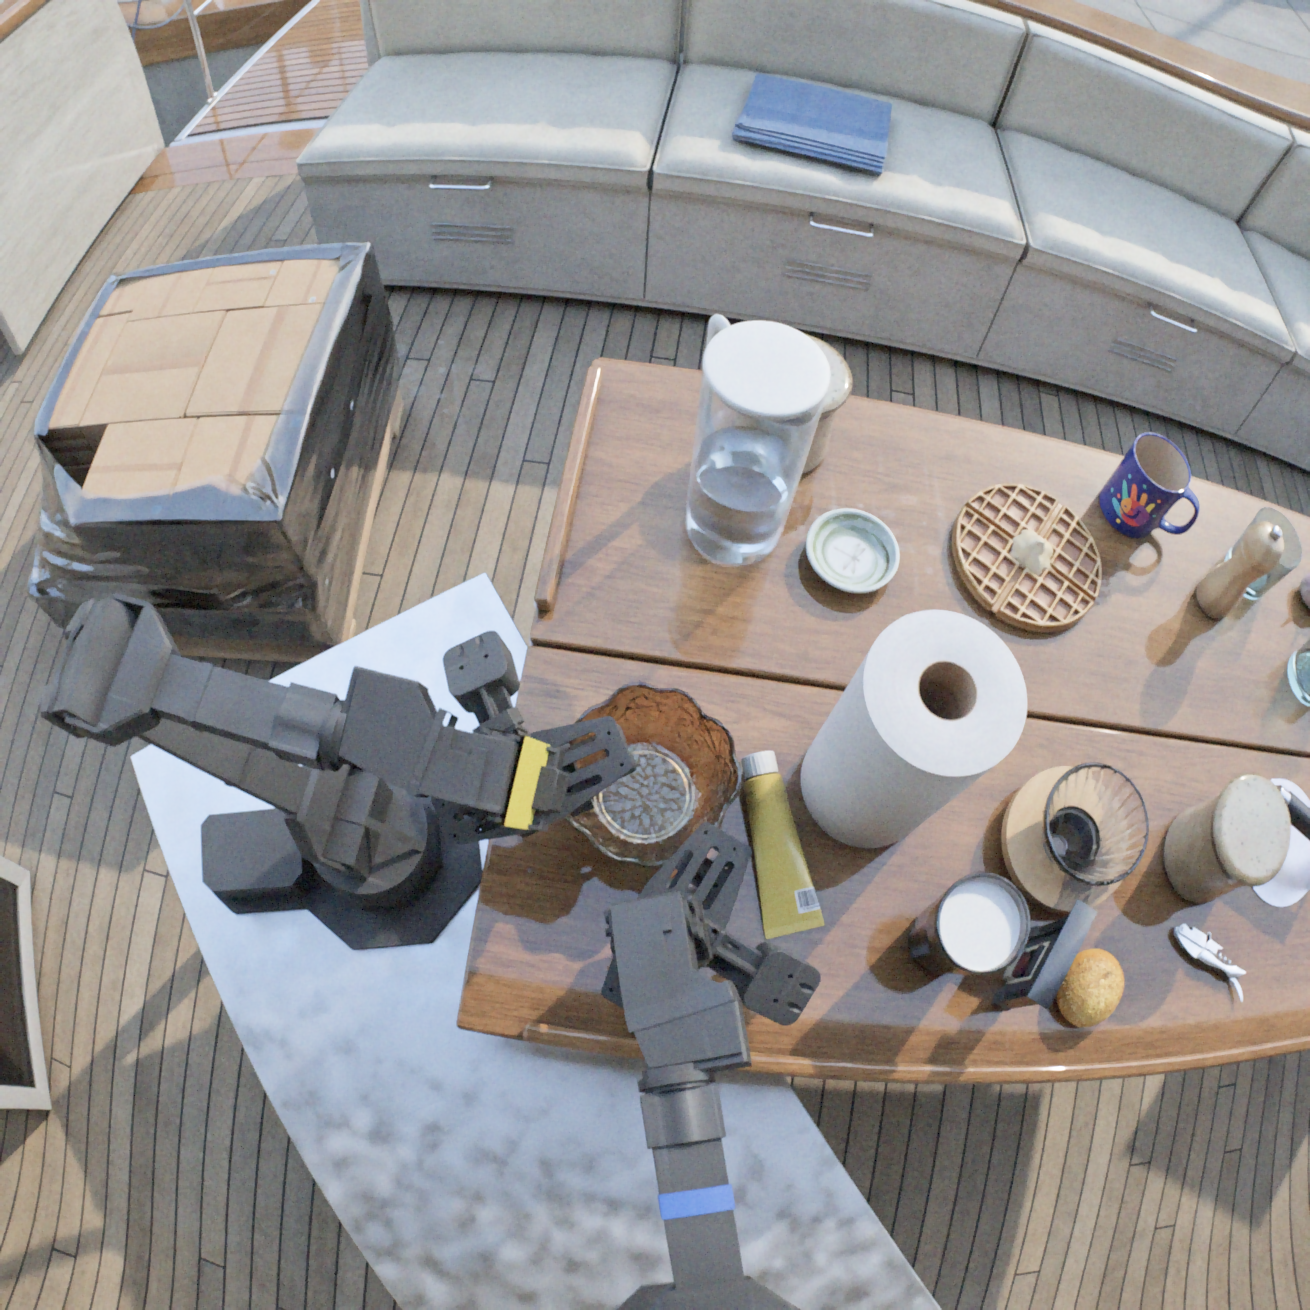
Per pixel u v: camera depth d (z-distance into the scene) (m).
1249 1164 1.274
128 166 2.146
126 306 1.421
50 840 1.462
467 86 1.704
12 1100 1.104
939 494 0.982
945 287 1.774
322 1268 1.189
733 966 0.627
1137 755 0.867
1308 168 1.480
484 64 1.749
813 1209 0.801
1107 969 0.746
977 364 2.024
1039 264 1.633
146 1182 1.210
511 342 1.974
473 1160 0.810
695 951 0.569
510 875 0.800
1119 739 0.874
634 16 1.653
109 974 1.372
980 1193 1.297
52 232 1.873
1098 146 1.719
